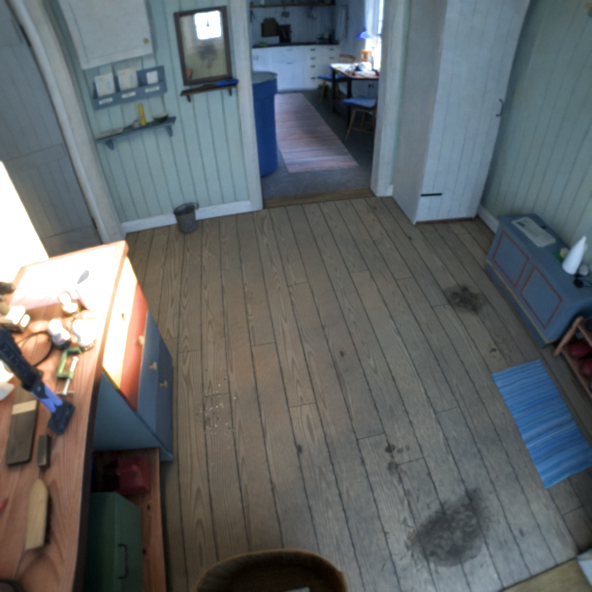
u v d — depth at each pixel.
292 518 1.406
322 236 2.778
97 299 1.097
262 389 1.869
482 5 1.645
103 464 1.373
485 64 1.931
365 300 2.297
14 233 1.284
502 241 2.222
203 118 2.408
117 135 2.178
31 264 1.297
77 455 0.749
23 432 0.761
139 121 2.197
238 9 1.868
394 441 1.646
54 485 0.687
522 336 2.051
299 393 1.850
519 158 2.302
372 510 1.418
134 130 2.200
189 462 1.584
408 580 1.184
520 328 2.097
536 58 1.820
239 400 1.824
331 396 1.832
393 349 2.027
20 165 2.021
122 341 1.218
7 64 1.595
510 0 1.637
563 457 1.475
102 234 2.682
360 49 4.734
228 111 2.413
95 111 2.132
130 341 1.302
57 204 2.348
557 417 1.638
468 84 2.036
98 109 2.063
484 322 2.143
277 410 1.783
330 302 2.292
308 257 2.604
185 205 2.866
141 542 1.144
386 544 1.305
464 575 1.170
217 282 2.444
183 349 2.054
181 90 2.212
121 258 1.295
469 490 1.439
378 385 1.869
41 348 0.983
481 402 1.759
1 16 1.449
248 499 1.466
